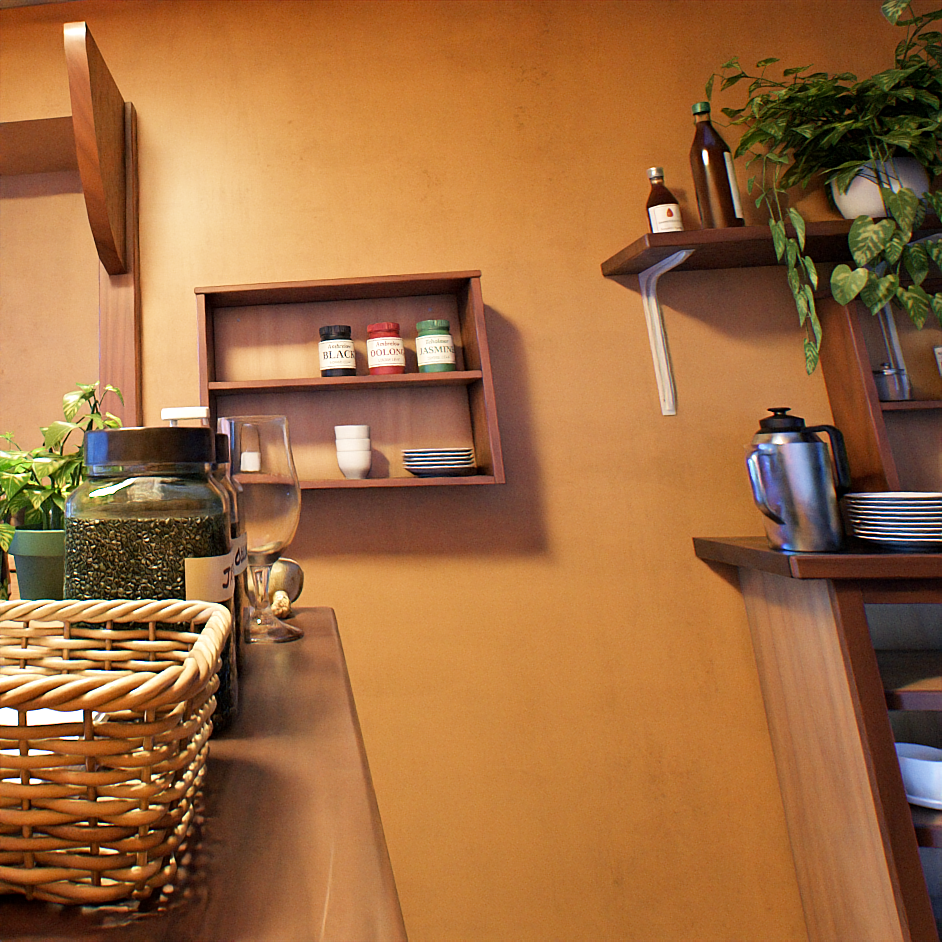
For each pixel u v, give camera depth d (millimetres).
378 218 1894
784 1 1869
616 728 1571
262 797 348
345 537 1734
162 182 2002
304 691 508
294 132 1980
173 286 1932
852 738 1282
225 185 1974
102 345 1860
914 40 1801
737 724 1542
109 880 270
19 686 269
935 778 1275
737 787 1518
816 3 1856
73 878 265
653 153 1831
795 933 1451
